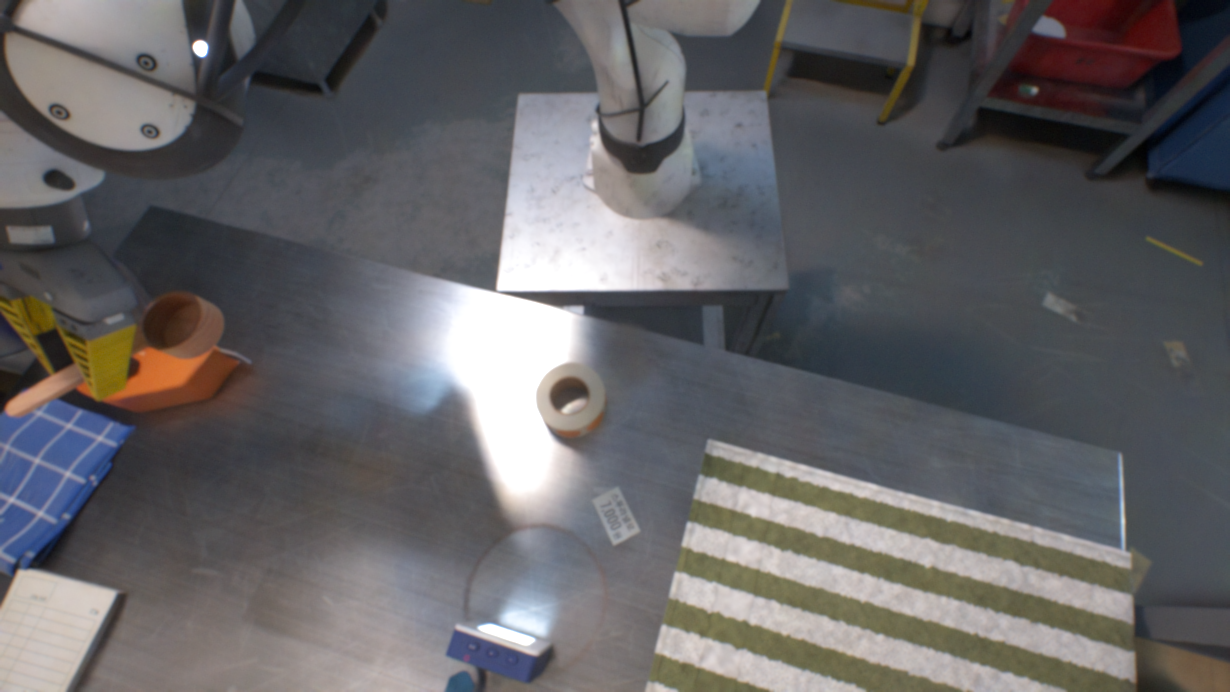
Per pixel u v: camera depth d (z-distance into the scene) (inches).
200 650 20.44
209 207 69.82
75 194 13.88
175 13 9.58
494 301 25.76
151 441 23.53
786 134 72.37
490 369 24.46
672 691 19.48
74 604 20.79
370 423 23.63
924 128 72.26
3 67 8.95
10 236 13.23
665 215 33.20
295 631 20.62
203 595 21.16
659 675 19.67
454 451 23.09
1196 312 61.45
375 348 24.97
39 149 12.37
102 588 21.05
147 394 22.62
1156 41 60.19
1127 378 58.70
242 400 24.15
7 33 8.79
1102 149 70.35
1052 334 60.80
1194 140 59.11
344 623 20.69
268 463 23.06
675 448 22.94
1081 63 60.53
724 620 20.31
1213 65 53.47
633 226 32.94
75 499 22.44
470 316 25.49
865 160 70.47
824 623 20.20
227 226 27.70
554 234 32.85
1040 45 59.74
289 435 23.50
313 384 24.37
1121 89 62.67
